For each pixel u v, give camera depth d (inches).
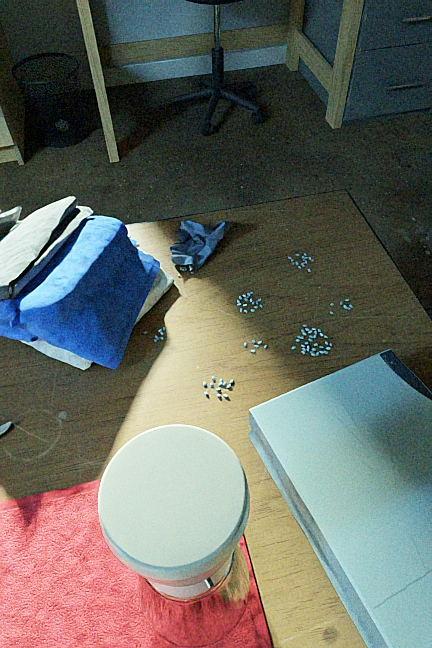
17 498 17.21
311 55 89.56
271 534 16.26
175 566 8.49
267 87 95.69
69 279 19.78
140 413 19.17
